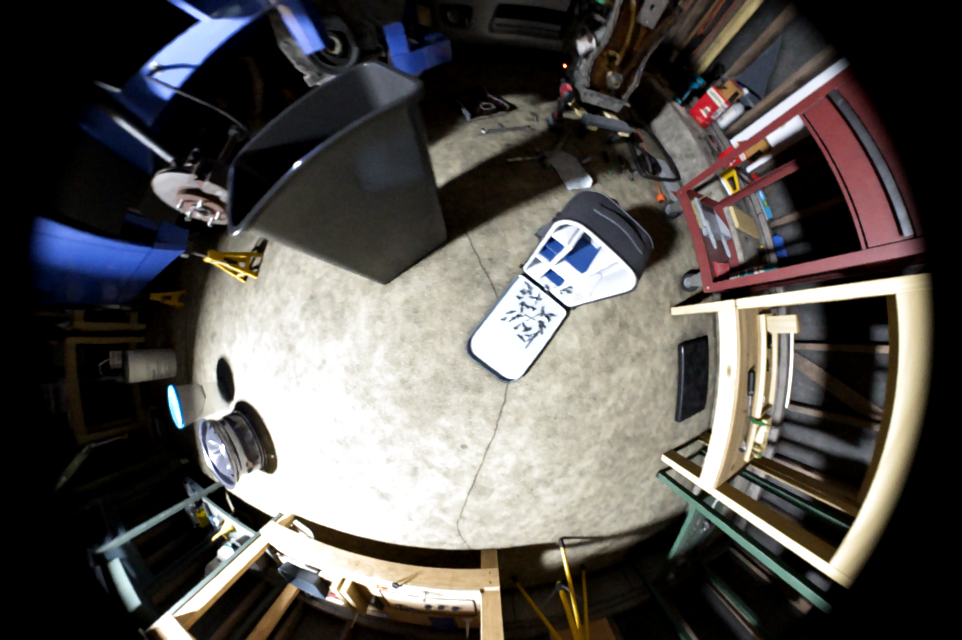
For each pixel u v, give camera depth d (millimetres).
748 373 313
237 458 441
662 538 566
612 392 616
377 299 632
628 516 584
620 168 631
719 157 471
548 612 395
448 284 633
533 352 617
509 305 622
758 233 441
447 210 645
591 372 620
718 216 490
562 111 544
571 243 356
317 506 591
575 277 452
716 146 474
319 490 597
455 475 605
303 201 187
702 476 367
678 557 326
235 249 651
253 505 579
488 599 341
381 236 392
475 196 647
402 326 628
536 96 682
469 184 650
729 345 360
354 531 586
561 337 625
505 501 599
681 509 576
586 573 563
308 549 406
